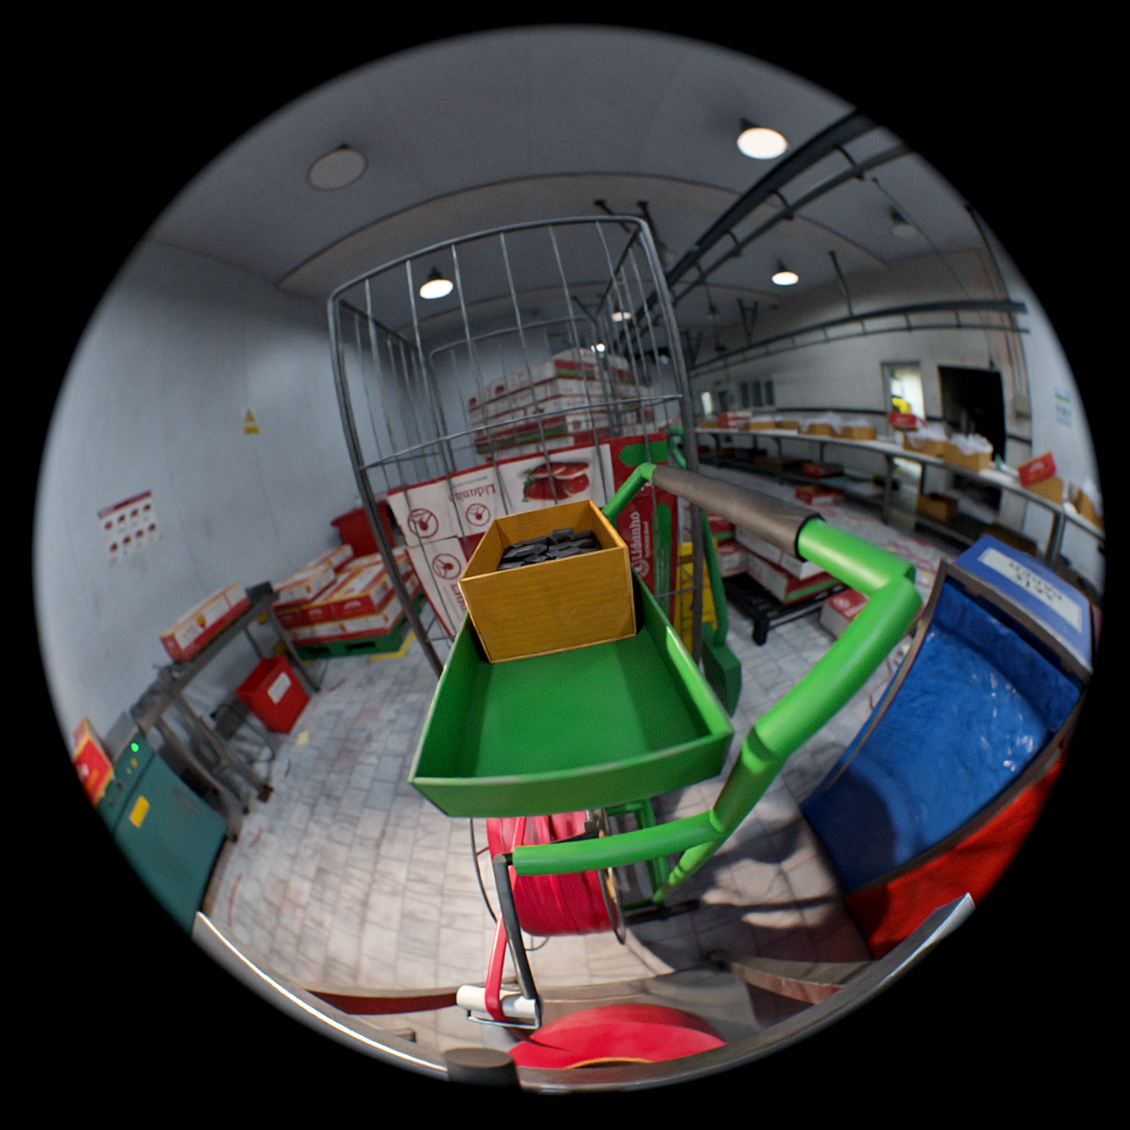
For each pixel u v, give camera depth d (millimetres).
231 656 1281
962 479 2326
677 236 2610
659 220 2250
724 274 3666
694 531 741
